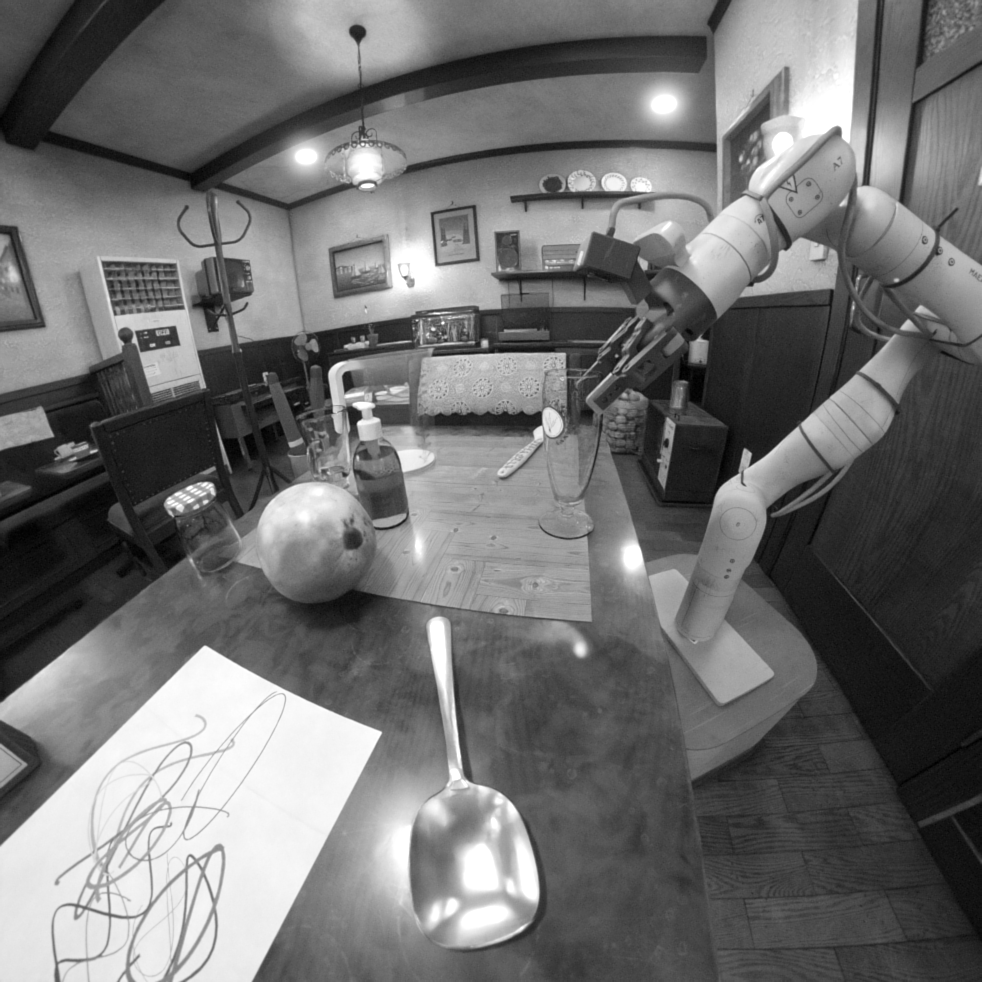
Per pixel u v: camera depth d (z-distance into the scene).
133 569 1.293
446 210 2.678
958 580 0.374
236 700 0.206
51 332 1.201
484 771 0.171
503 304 3.018
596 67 1.190
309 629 0.280
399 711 0.210
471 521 0.439
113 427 0.797
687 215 2.271
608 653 0.245
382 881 0.114
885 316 0.532
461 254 2.862
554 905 0.103
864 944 0.215
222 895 0.096
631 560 0.346
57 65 0.569
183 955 0.070
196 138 1.418
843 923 0.247
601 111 1.720
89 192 1.187
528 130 2.031
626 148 2.127
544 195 2.402
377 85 1.373
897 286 0.206
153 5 0.535
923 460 0.470
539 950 0.086
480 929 0.091
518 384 0.823
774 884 0.329
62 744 0.142
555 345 2.650
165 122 1.183
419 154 2.334
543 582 0.327
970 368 0.354
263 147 1.633
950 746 0.312
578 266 0.279
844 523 0.717
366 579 0.343
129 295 1.467
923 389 0.462
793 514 0.953
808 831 0.383
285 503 0.273
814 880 0.312
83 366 1.418
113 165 1.259
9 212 0.856
